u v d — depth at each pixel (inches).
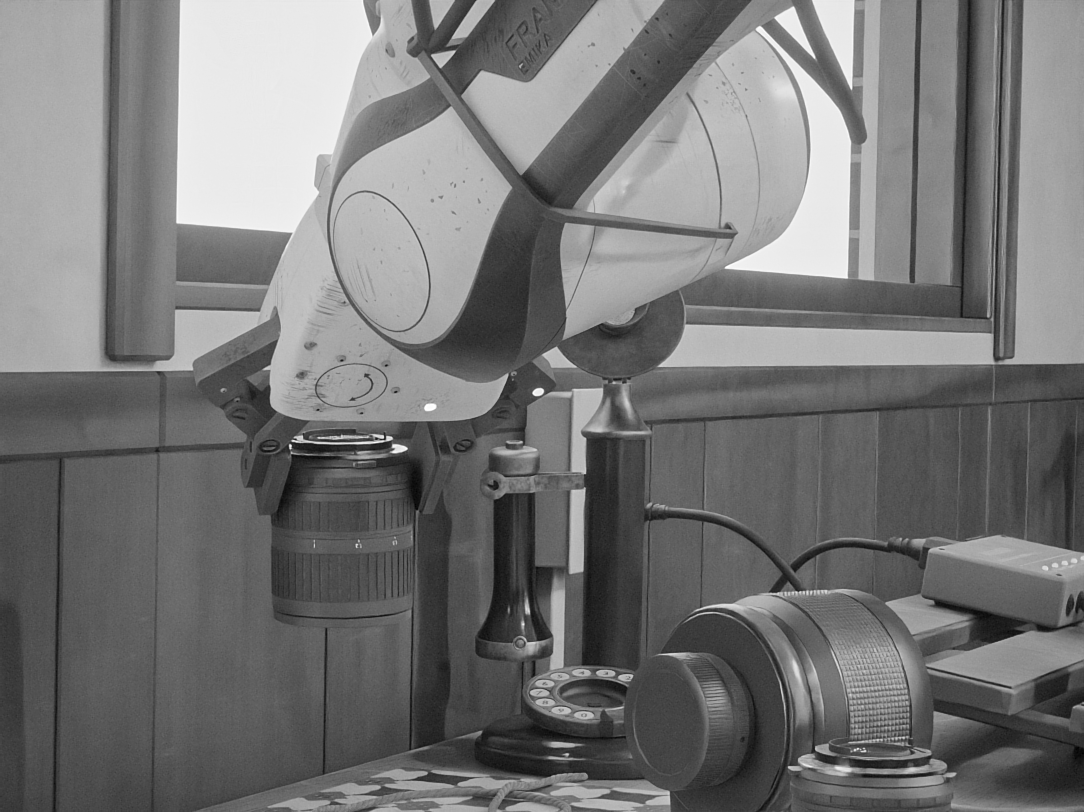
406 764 60.22
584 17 32.26
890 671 47.07
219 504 54.83
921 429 98.11
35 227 48.88
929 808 41.38
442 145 34.31
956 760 62.44
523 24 33.00
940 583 67.26
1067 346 117.03
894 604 66.84
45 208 49.14
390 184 34.91
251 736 56.24
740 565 81.82
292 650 57.66
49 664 49.67
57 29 49.31
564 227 34.40
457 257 34.56
